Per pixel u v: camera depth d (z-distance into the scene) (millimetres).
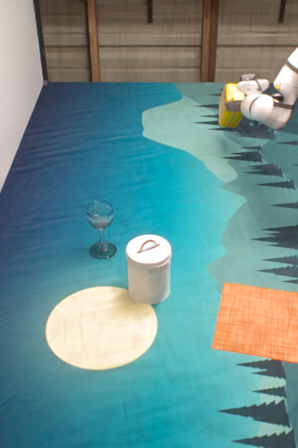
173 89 2635
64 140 2292
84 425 1317
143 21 3336
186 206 1953
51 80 3548
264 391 1384
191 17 3320
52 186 2048
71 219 1902
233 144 2261
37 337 1517
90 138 2303
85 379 1414
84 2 3285
